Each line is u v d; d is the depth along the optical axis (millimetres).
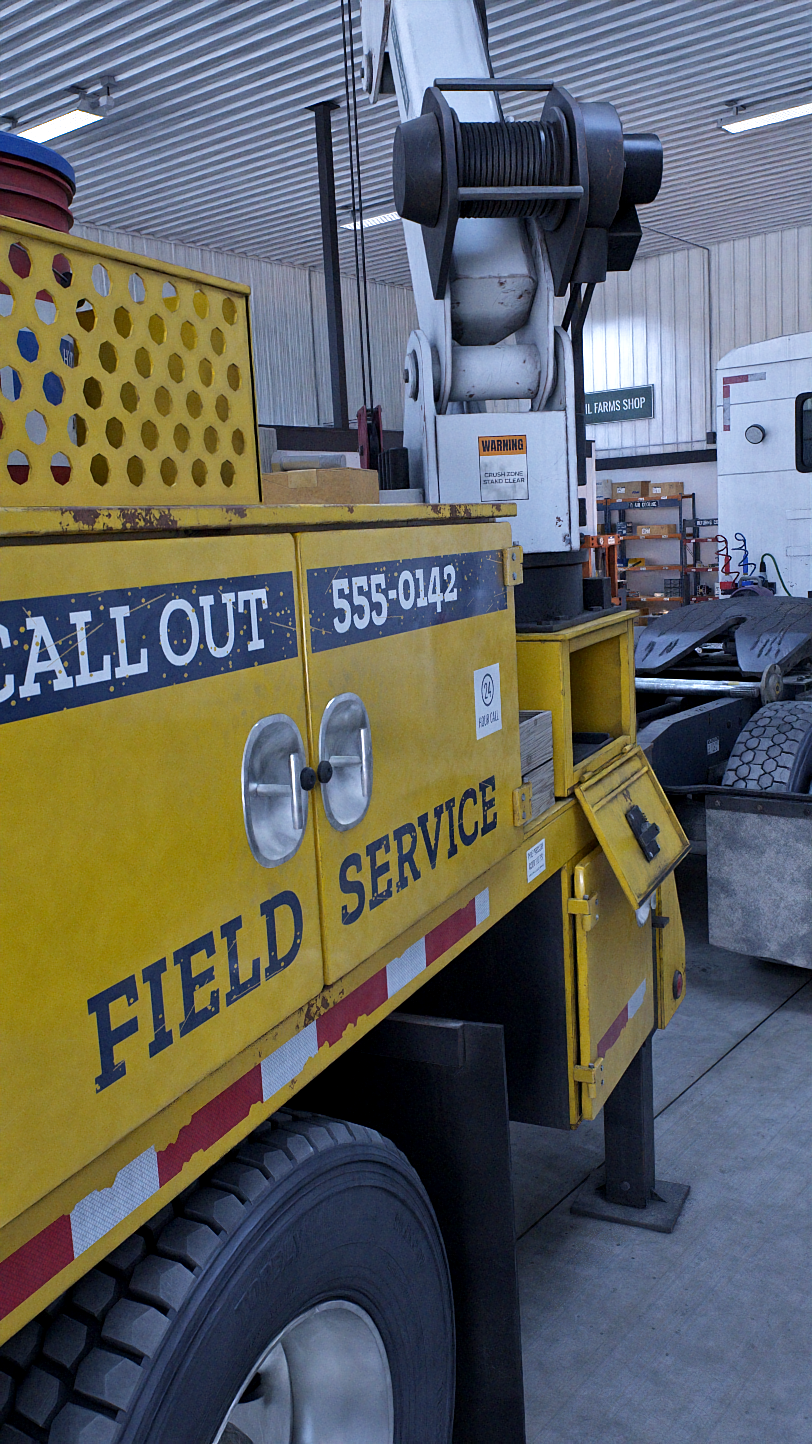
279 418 17172
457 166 2189
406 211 2263
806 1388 2533
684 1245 3052
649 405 18173
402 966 1760
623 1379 2589
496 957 2552
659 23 9488
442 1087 2050
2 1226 1010
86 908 1096
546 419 2457
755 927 4420
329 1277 1611
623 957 2730
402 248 16559
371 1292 1735
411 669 1704
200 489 1299
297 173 12979
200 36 9312
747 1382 2560
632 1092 3153
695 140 12478
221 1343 1363
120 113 10887
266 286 16844
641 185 2304
